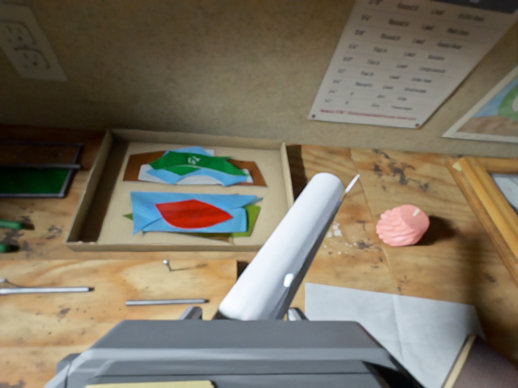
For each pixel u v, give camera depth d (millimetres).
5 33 368
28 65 409
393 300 428
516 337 425
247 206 479
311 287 419
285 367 75
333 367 76
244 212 464
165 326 95
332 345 84
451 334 411
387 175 587
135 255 407
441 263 481
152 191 470
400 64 443
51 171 461
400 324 408
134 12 359
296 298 407
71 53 402
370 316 408
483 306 447
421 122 563
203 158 511
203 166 500
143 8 356
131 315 345
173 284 374
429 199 566
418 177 599
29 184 441
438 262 482
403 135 602
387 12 372
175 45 400
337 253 461
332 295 417
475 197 564
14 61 404
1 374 294
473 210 562
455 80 476
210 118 528
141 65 425
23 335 316
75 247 379
